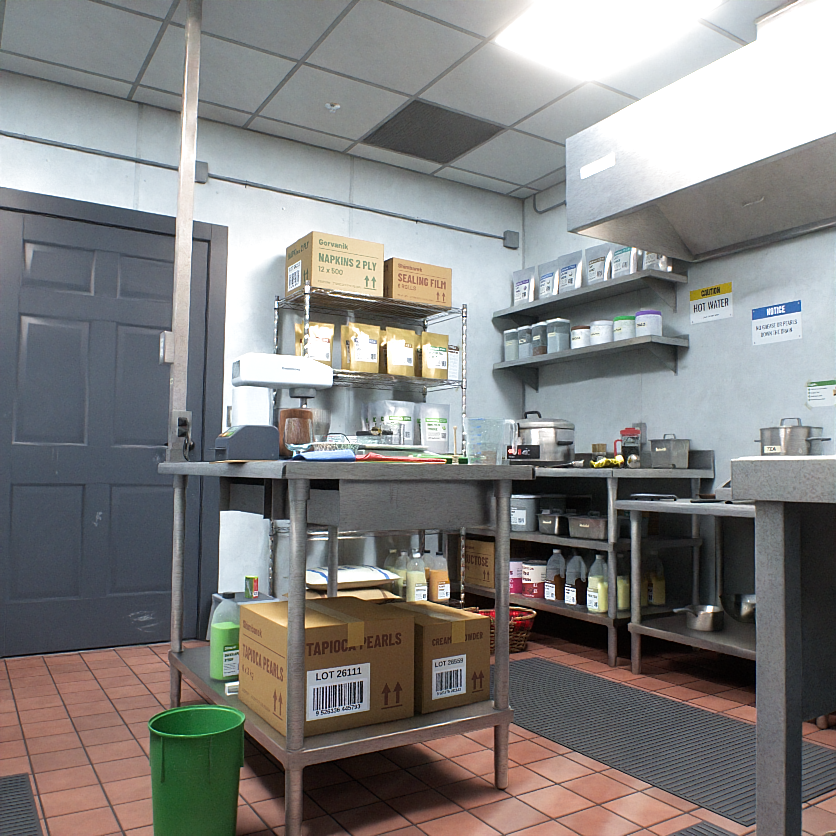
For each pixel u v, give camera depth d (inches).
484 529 165.21
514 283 194.20
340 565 167.88
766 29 116.62
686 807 76.29
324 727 73.26
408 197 182.54
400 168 181.64
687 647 147.83
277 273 163.42
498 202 197.51
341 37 126.14
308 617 77.87
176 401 107.21
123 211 146.27
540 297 185.24
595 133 129.24
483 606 188.05
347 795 78.92
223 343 155.77
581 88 142.22
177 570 105.71
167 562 148.27
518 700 112.49
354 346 155.52
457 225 189.97
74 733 95.63
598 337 162.35
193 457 151.93
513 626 141.01
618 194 124.11
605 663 135.44
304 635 69.69
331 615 79.01
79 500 140.34
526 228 200.66
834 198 123.85
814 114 95.20
